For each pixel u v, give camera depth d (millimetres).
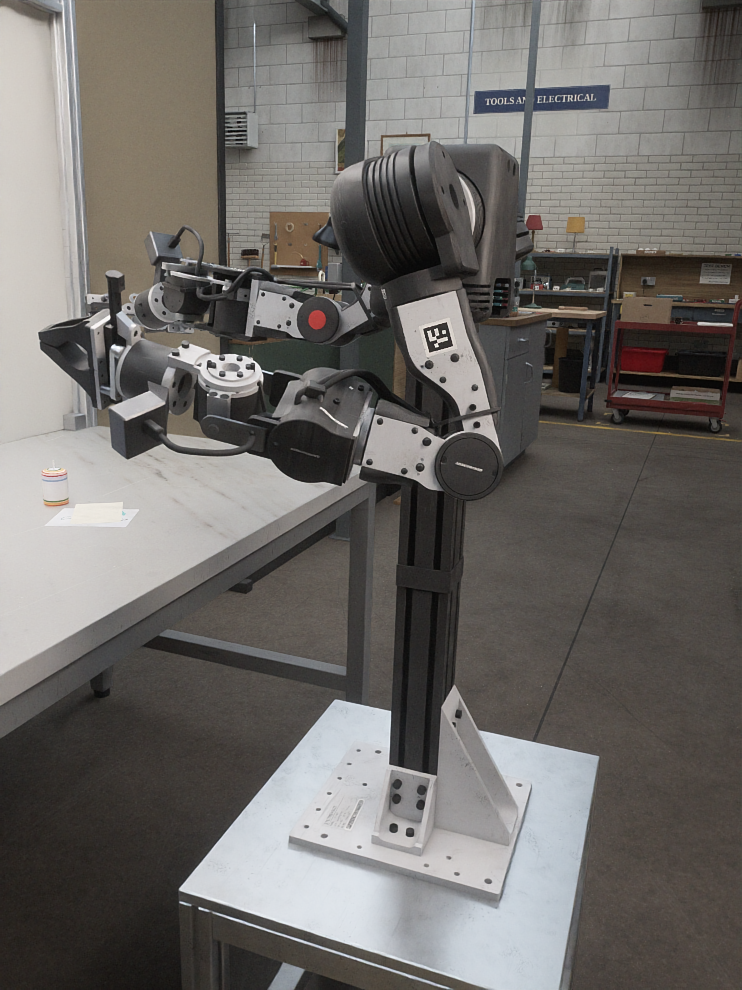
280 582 3052
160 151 2330
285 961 867
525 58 9126
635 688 2350
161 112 2312
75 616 954
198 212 2535
